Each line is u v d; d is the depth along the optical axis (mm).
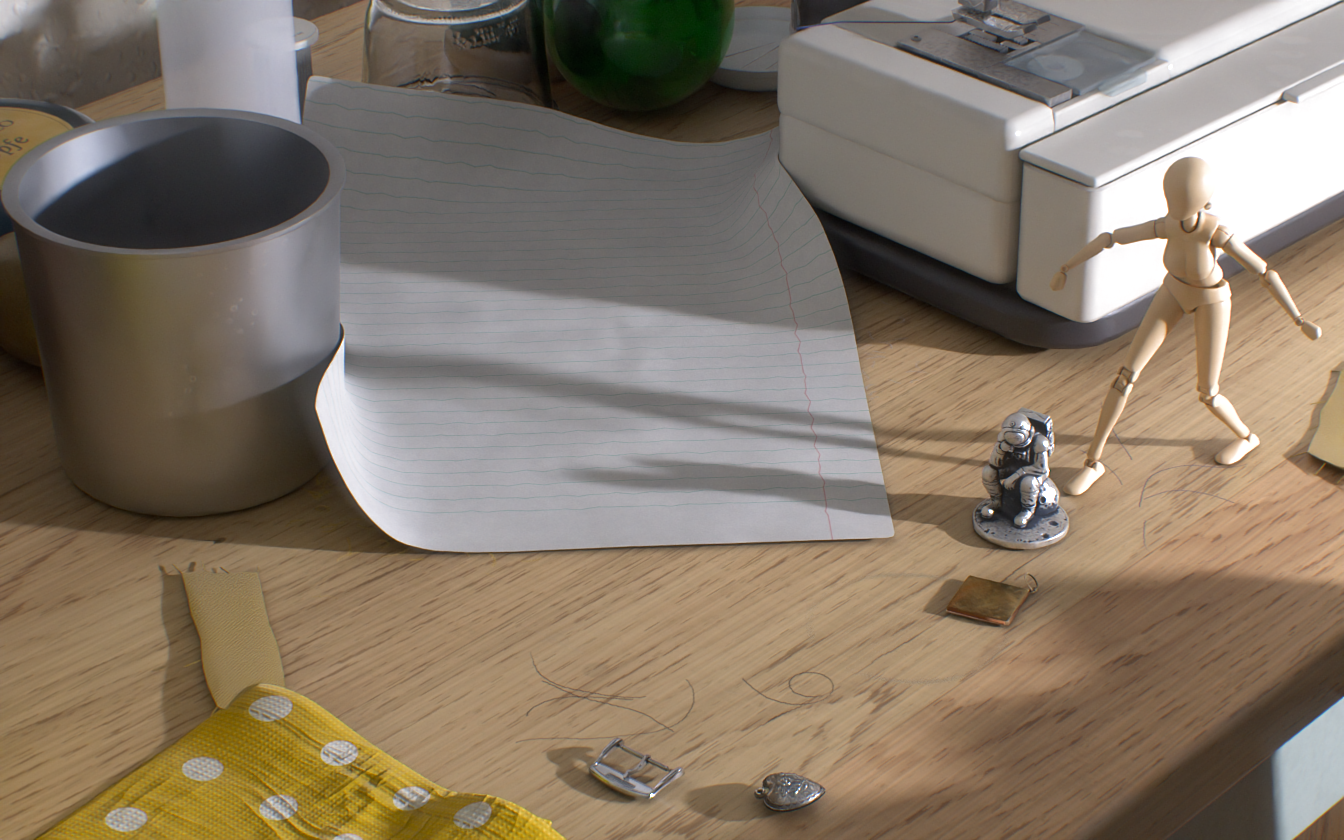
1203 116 1052
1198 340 965
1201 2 1121
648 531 957
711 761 854
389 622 915
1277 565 943
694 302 1093
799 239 1102
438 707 877
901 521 966
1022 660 898
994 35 1093
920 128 1056
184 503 962
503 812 816
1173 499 977
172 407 941
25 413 1026
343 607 922
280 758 848
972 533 959
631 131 1226
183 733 866
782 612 920
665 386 1039
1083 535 958
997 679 889
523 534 957
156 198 1008
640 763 848
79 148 985
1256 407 1029
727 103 1250
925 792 842
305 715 861
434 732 866
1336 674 915
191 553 949
